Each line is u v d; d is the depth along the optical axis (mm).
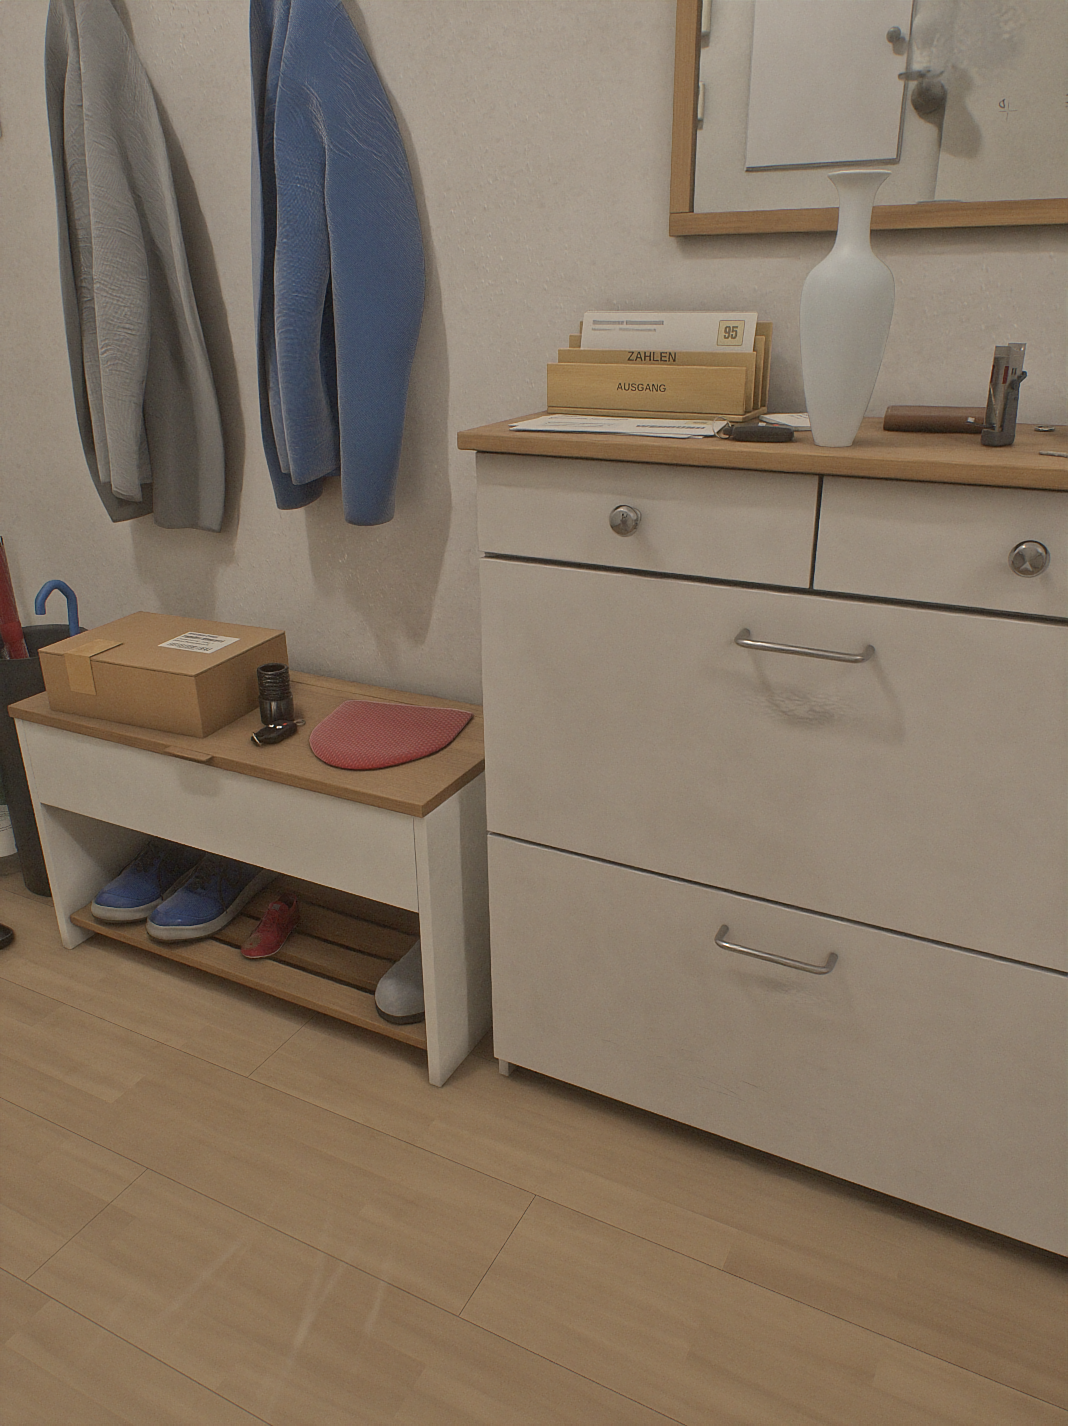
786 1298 1208
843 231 970
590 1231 1296
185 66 1535
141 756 1582
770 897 1218
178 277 1551
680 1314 1191
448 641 1673
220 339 1676
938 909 1128
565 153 1328
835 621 1071
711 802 1211
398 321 1425
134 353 1557
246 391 1687
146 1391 1116
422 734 1533
